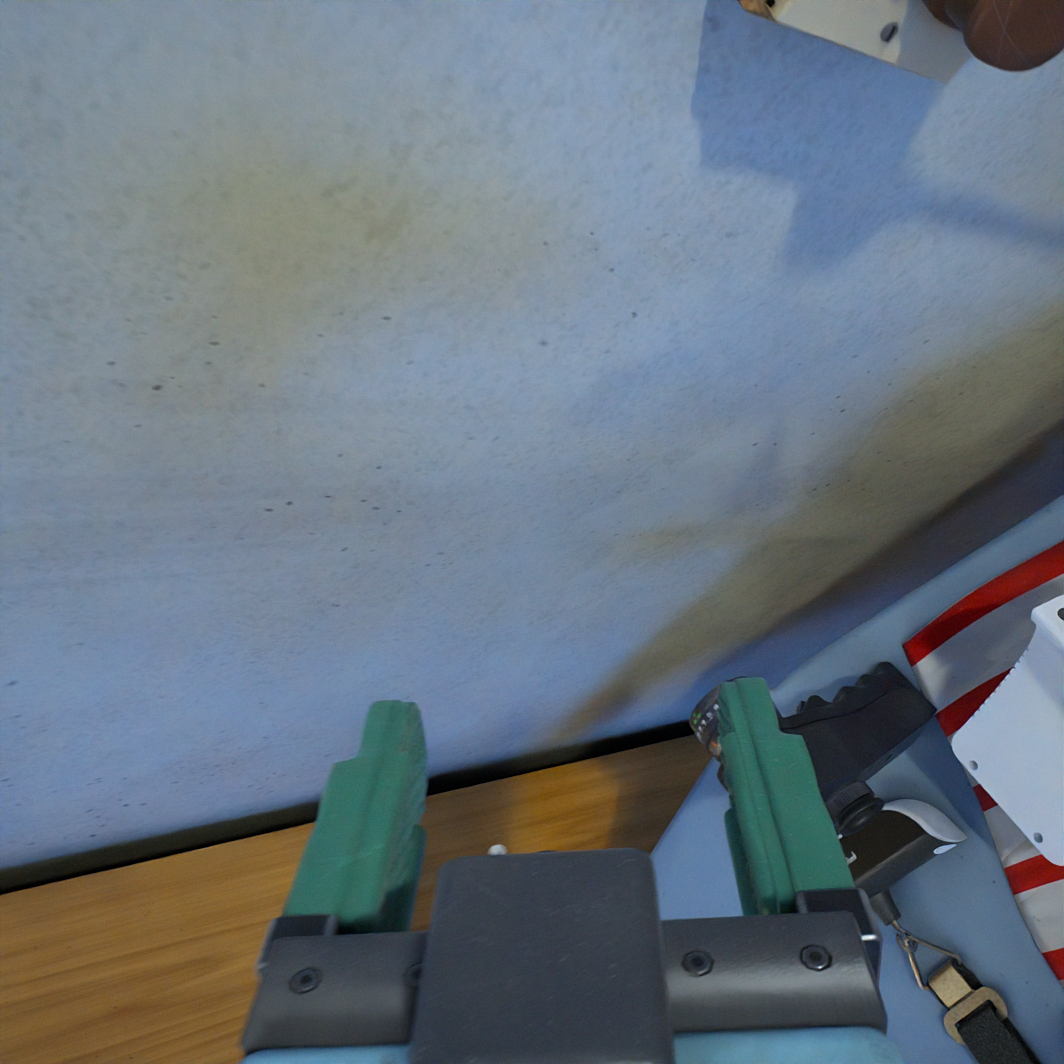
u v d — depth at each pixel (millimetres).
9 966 731
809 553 755
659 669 921
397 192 291
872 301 444
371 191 287
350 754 819
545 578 612
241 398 352
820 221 376
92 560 414
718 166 329
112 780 673
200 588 469
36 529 381
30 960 739
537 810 1015
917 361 516
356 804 197
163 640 506
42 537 387
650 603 731
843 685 603
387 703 229
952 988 540
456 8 244
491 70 264
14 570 401
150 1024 752
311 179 276
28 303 281
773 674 1127
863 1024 134
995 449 686
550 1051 110
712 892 711
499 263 335
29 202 252
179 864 825
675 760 1138
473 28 251
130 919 785
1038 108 360
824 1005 136
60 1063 713
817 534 720
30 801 654
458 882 135
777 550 721
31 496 361
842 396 523
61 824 722
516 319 366
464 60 258
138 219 268
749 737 206
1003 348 539
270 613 521
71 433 337
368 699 706
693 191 336
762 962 143
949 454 663
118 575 433
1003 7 230
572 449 472
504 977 120
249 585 484
